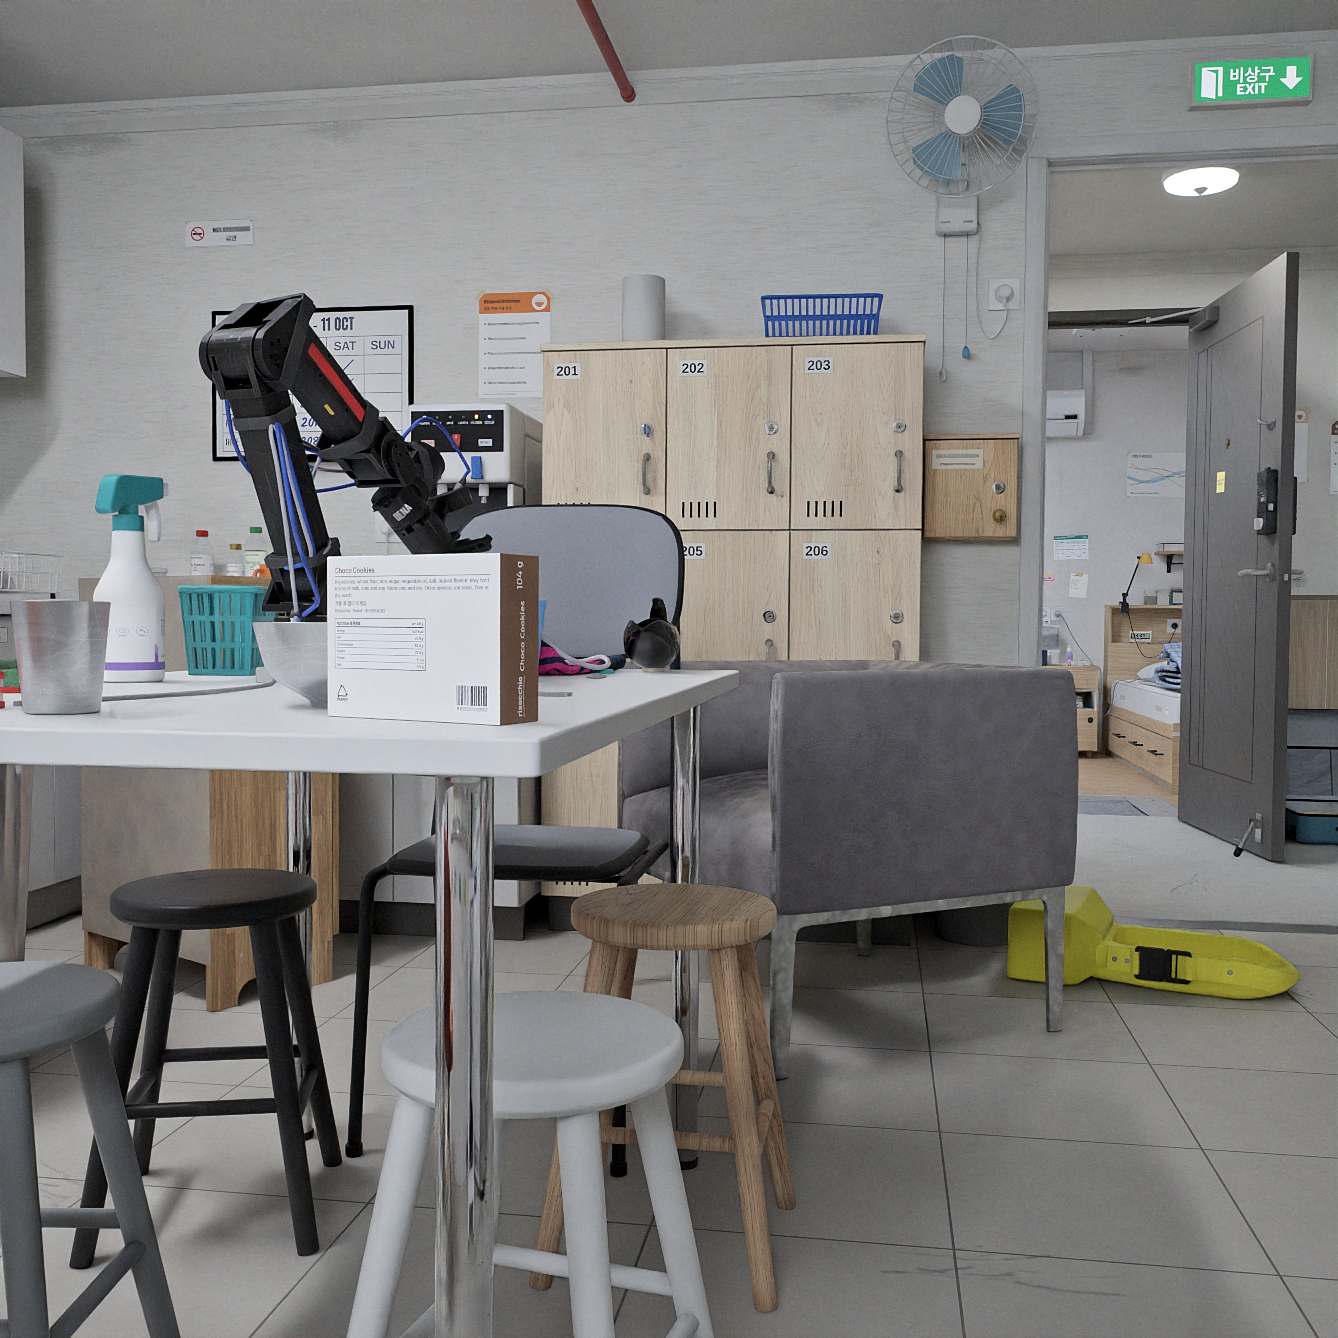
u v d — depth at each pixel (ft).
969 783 8.114
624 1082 3.494
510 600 3.017
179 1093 7.384
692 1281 4.036
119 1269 4.320
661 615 6.392
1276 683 14.722
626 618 7.849
